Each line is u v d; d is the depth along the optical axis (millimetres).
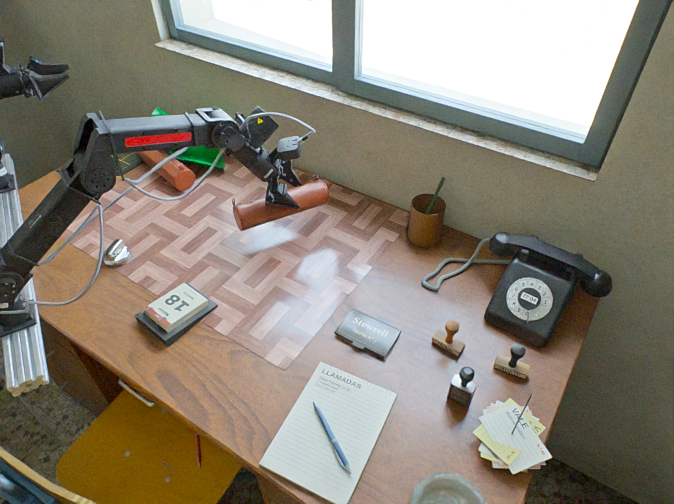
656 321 1084
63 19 1647
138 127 898
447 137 1101
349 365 951
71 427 1661
